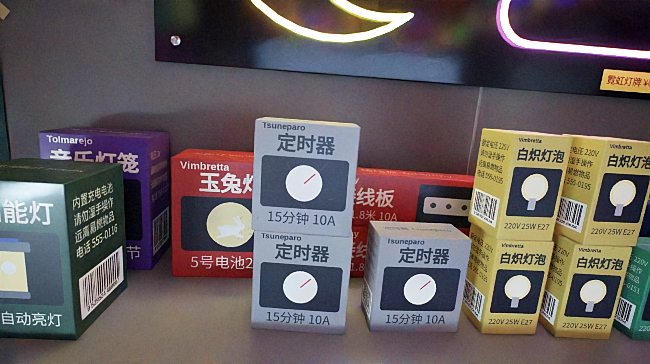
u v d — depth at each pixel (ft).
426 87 1.953
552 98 2.004
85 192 1.210
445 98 1.971
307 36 1.816
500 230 1.324
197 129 1.931
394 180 1.715
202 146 1.951
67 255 1.148
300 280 1.301
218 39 1.795
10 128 1.877
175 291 1.555
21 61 1.814
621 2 1.867
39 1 1.763
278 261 1.288
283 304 1.321
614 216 1.331
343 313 1.326
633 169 1.298
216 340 1.265
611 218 1.331
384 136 1.995
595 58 1.919
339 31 1.819
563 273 1.402
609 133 2.064
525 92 1.988
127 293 1.513
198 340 1.258
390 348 1.290
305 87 1.917
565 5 1.855
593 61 1.922
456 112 1.990
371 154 2.011
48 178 1.143
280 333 1.328
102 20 1.796
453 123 2.001
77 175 1.208
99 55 1.828
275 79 1.900
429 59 1.872
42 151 1.566
